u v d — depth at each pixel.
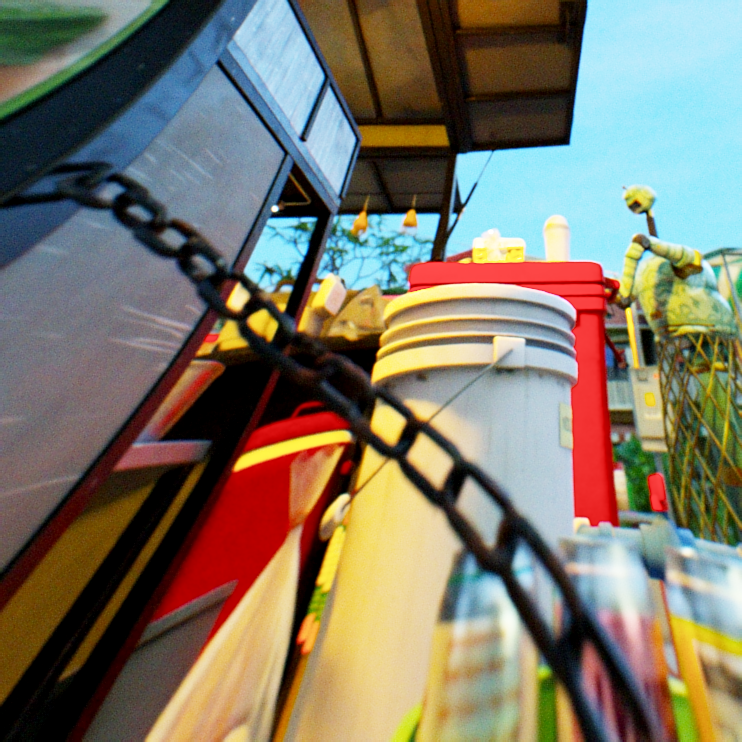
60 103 0.427
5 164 0.390
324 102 0.881
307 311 1.597
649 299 1.731
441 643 0.325
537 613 0.249
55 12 0.499
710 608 0.330
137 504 1.556
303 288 0.815
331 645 0.500
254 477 1.343
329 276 1.668
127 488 0.670
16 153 0.396
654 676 0.320
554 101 2.080
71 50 0.466
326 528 0.535
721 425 1.565
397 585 0.483
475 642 0.317
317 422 1.394
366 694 0.468
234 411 1.629
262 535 1.301
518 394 0.559
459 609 0.325
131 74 0.451
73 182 0.378
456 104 1.997
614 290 1.161
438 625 0.332
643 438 5.139
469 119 2.117
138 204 0.363
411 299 0.627
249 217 0.658
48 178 0.388
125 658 0.646
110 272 0.490
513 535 0.250
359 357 1.644
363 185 2.487
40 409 0.480
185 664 0.703
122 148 0.424
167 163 0.526
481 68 1.871
